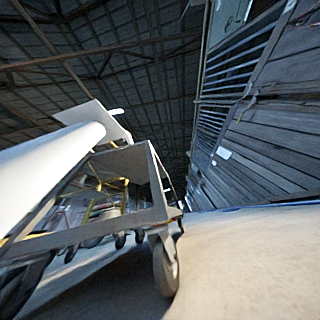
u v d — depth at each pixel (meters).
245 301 0.125
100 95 3.411
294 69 0.558
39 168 0.152
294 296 0.117
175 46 2.364
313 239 0.221
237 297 0.133
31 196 0.134
